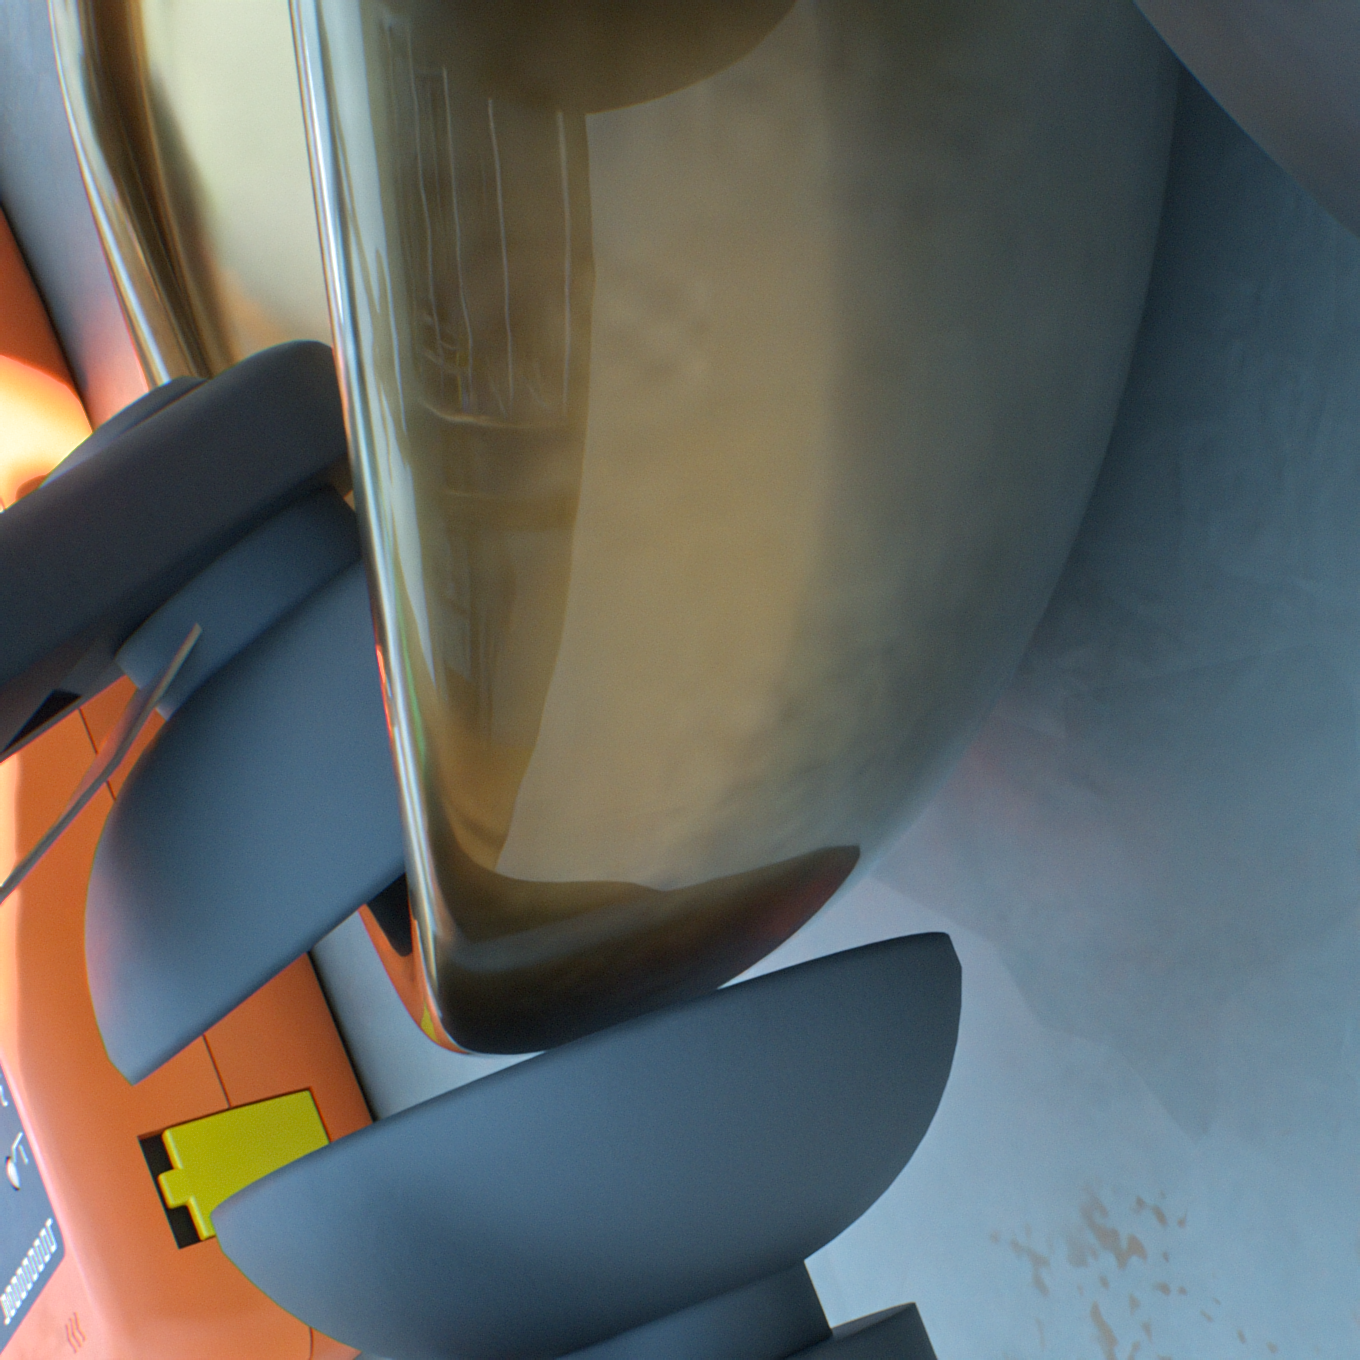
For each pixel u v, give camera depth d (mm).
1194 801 140
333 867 110
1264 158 125
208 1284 228
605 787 99
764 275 89
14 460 251
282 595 120
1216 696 137
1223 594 134
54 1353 242
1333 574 128
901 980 120
